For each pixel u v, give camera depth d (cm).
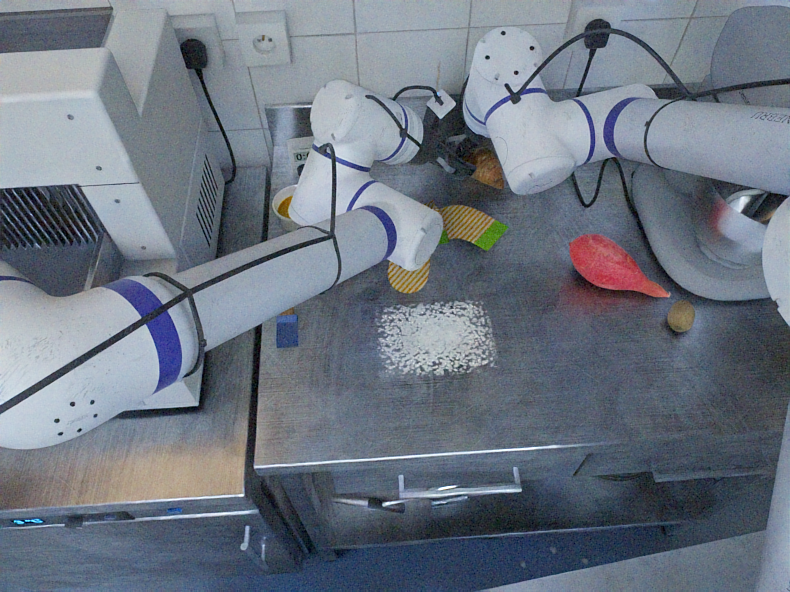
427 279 107.1
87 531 104.3
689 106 73.4
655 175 115.6
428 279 107.2
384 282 107.0
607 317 102.4
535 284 106.4
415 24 107.4
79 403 47.5
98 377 48.5
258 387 96.2
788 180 59.3
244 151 129.0
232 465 94.1
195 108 106.5
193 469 93.8
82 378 47.4
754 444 98.9
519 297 104.9
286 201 115.0
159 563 129.1
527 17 107.6
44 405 45.6
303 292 72.2
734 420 91.9
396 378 96.6
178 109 96.7
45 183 77.3
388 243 86.8
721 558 96.7
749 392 94.4
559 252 110.3
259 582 162.6
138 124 79.2
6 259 91.9
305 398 94.8
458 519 151.8
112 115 71.1
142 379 52.5
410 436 91.2
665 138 74.7
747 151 63.0
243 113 120.9
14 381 44.7
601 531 168.8
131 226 85.1
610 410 93.1
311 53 110.8
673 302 103.9
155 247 89.2
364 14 105.2
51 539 107.2
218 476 93.2
